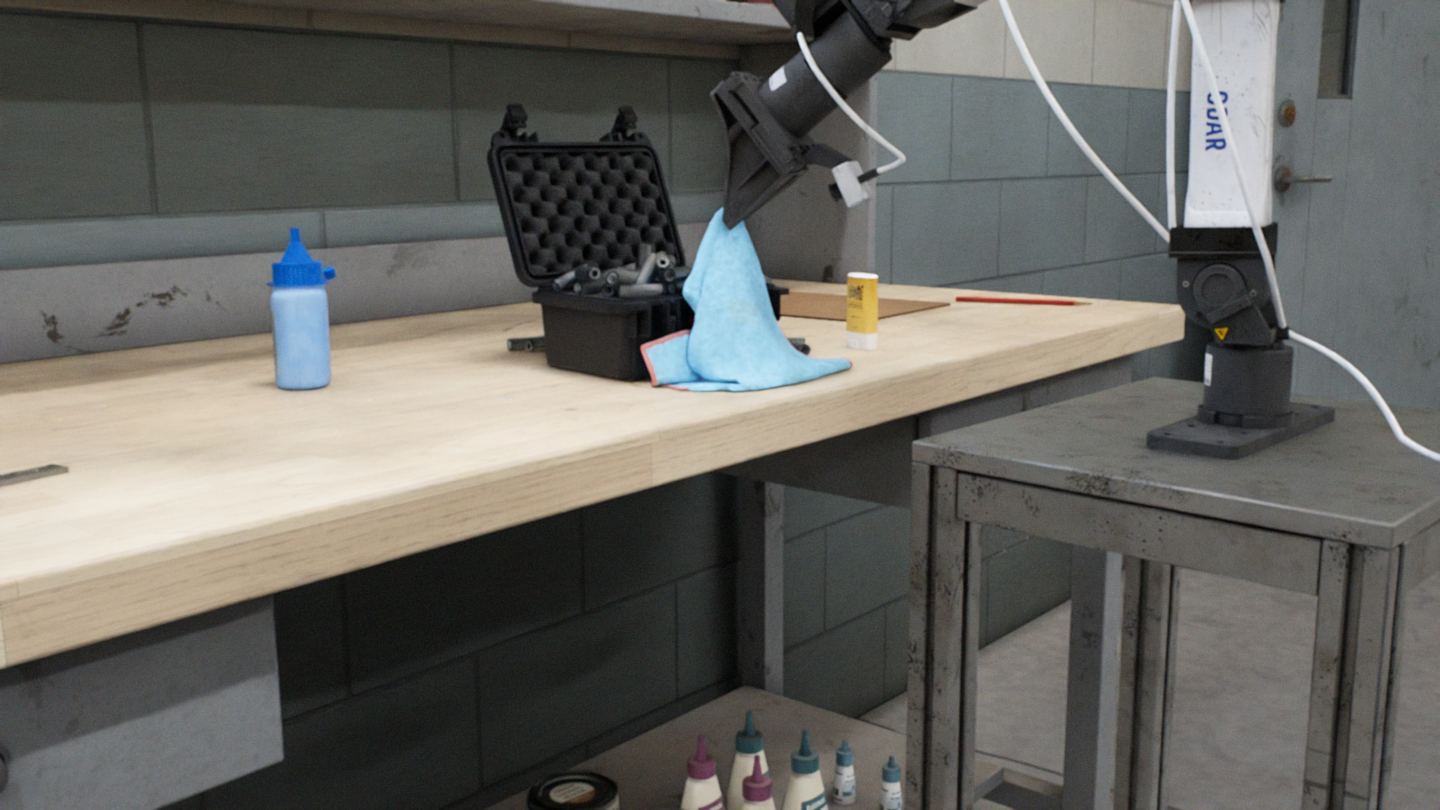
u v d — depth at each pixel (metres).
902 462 1.439
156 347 1.431
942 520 1.019
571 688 2.006
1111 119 3.176
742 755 1.697
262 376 1.244
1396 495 0.862
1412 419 1.100
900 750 2.012
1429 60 3.716
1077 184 3.080
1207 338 3.803
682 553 2.165
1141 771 1.333
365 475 0.863
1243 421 1.019
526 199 1.307
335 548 0.800
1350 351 3.704
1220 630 3.087
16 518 0.766
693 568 2.190
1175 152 3.484
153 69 1.419
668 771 1.948
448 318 1.664
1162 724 1.337
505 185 1.293
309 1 1.453
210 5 1.459
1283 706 2.667
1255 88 0.988
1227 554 0.870
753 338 1.182
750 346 1.180
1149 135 3.350
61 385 1.201
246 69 1.499
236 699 0.823
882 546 2.620
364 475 0.863
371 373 1.257
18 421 1.042
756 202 1.197
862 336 1.385
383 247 1.645
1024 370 1.439
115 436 0.985
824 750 2.013
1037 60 2.871
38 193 1.345
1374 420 1.097
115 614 0.701
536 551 1.919
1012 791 1.963
